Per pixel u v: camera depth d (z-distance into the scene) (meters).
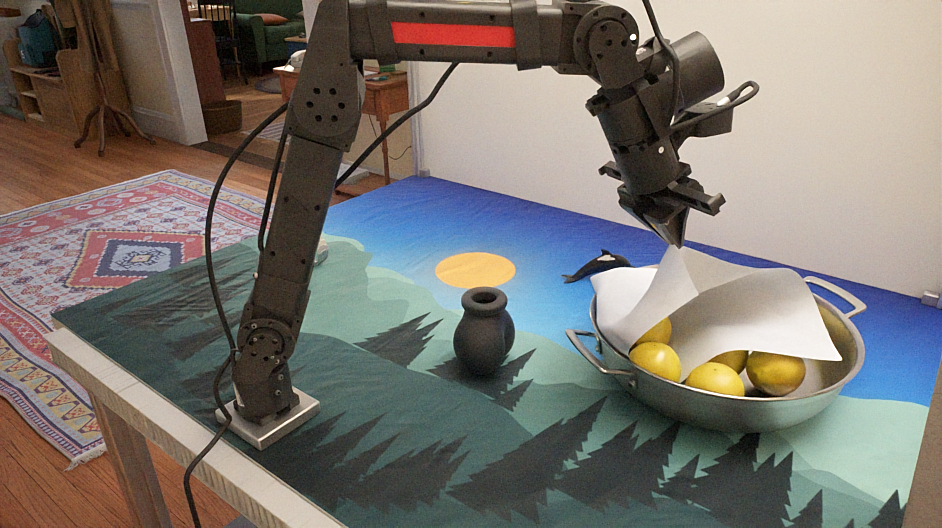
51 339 0.918
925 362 0.838
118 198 3.765
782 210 1.064
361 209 1.344
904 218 0.960
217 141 4.871
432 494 0.648
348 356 0.866
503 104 1.329
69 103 4.761
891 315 0.943
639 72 0.579
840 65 0.939
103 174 4.198
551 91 1.249
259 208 3.592
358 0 0.548
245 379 0.686
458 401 0.779
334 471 0.678
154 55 4.646
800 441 0.709
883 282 1.010
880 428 0.727
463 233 1.227
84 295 2.721
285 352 0.686
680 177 0.667
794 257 1.080
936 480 1.359
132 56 4.846
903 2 0.869
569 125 1.251
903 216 0.960
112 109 4.664
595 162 1.246
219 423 0.748
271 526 0.650
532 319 0.945
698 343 0.792
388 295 1.015
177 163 4.391
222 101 5.218
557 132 1.274
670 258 0.700
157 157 4.522
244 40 7.125
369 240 1.204
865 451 0.694
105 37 4.403
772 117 1.022
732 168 1.089
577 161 1.270
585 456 0.693
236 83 6.907
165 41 4.453
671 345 0.841
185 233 3.294
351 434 0.729
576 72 0.584
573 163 1.277
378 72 3.102
